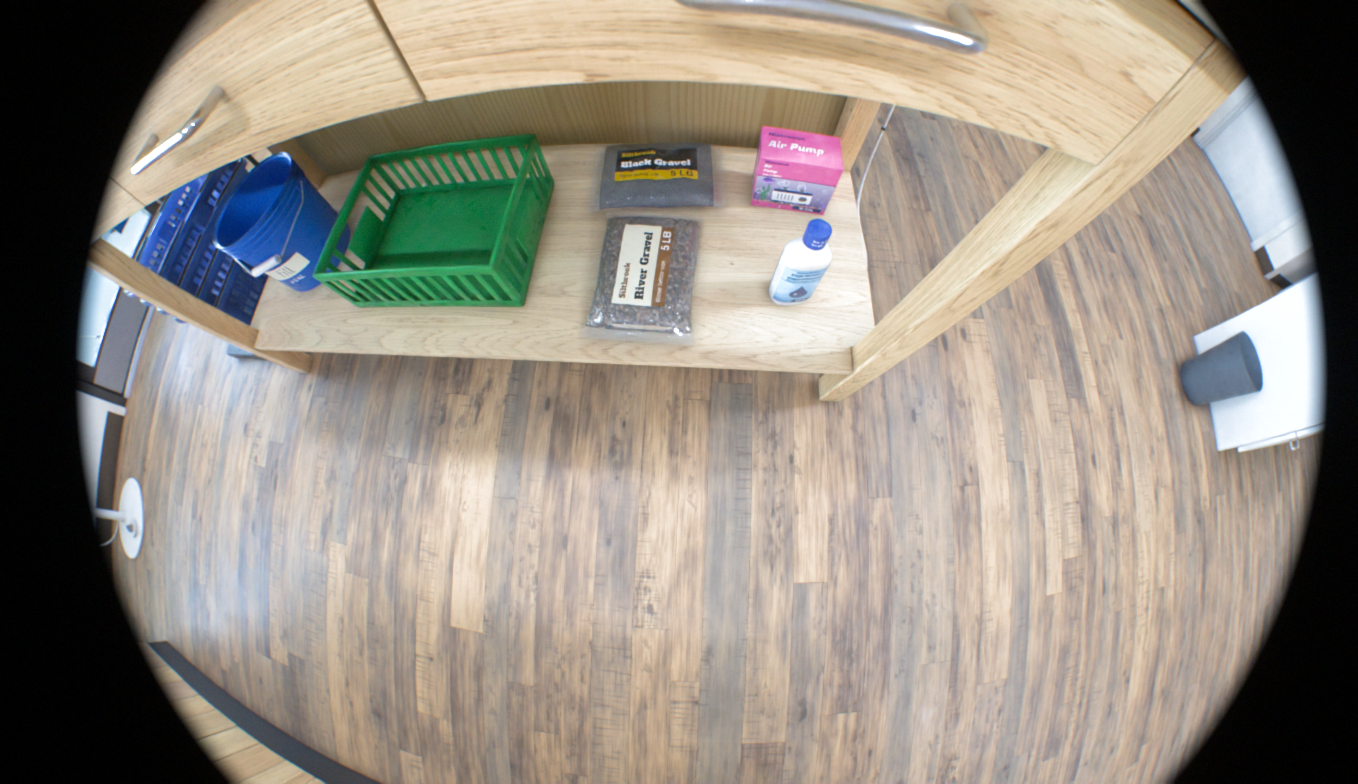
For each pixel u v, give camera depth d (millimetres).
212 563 662
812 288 650
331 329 675
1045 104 163
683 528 774
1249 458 811
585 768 612
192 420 785
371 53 148
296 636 641
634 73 184
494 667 672
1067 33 119
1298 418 483
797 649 703
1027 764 582
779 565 755
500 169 726
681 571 748
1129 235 1080
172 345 862
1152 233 1102
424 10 133
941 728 637
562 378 862
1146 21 90
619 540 764
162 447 745
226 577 657
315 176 775
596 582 737
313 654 633
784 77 183
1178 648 630
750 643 707
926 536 772
